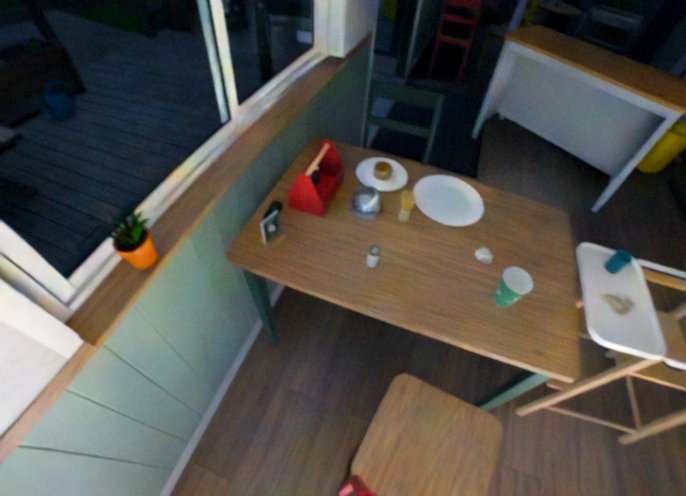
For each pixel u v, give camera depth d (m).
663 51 3.705
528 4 4.855
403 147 2.714
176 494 1.200
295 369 1.568
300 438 1.378
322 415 1.445
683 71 3.440
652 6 4.241
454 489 0.916
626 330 0.956
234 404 1.443
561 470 1.332
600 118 2.282
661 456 1.380
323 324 1.723
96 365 0.682
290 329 1.693
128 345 0.771
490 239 1.150
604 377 1.094
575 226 2.304
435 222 1.181
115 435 0.804
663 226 2.390
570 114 2.427
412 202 1.126
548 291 1.029
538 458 1.361
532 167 2.708
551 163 2.776
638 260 1.137
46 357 0.561
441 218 1.179
